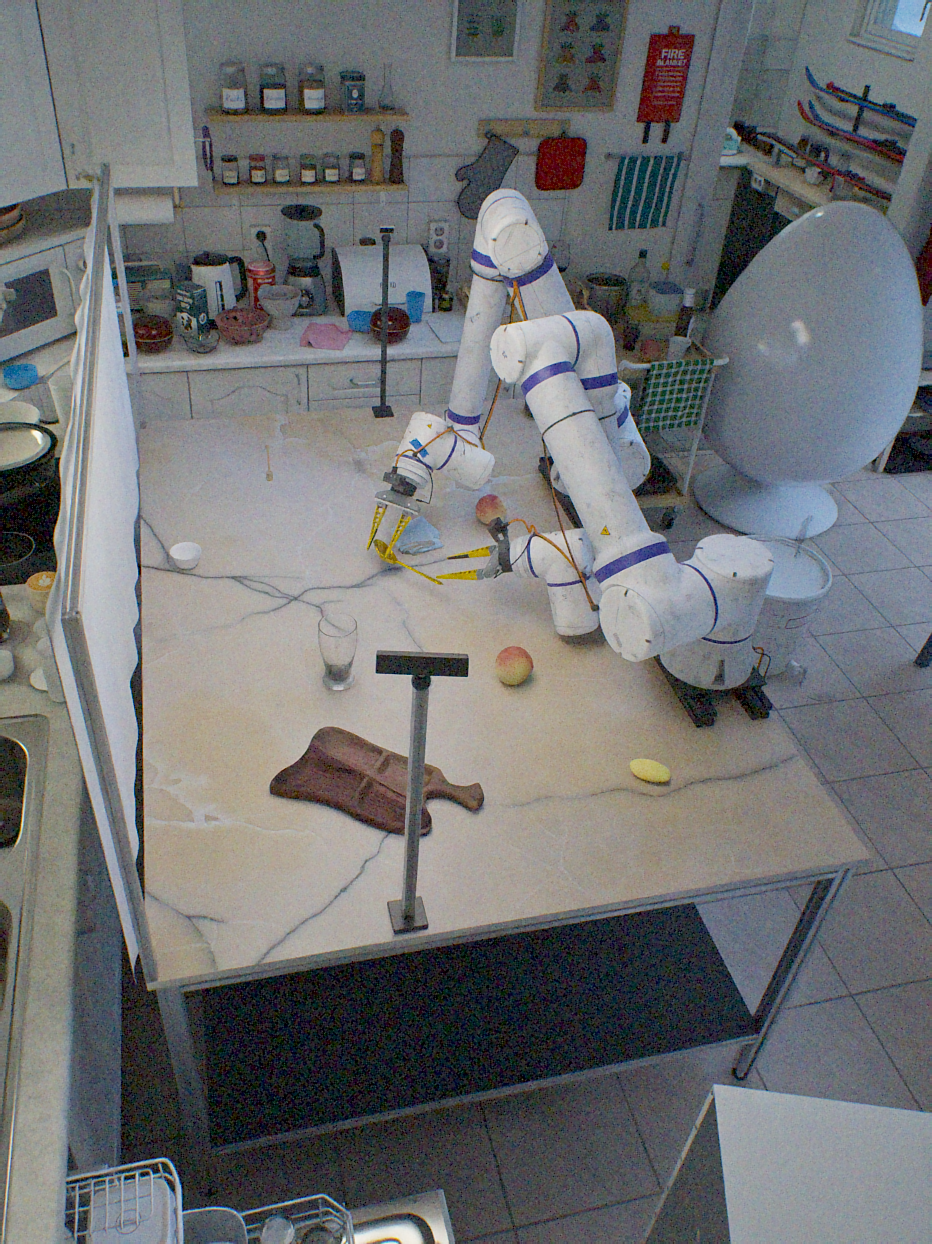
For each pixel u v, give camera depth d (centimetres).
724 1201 141.6
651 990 230.4
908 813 306.8
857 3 536.5
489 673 220.3
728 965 262.5
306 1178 216.6
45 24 286.0
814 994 257.0
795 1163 145.1
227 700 209.8
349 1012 222.7
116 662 177.3
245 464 286.1
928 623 382.9
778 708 341.3
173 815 185.2
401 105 352.5
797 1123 149.6
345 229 373.9
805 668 349.1
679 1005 227.7
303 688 213.8
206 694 210.9
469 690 215.7
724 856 183.7
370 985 228.1
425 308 368.4
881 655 366.4
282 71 329.5
